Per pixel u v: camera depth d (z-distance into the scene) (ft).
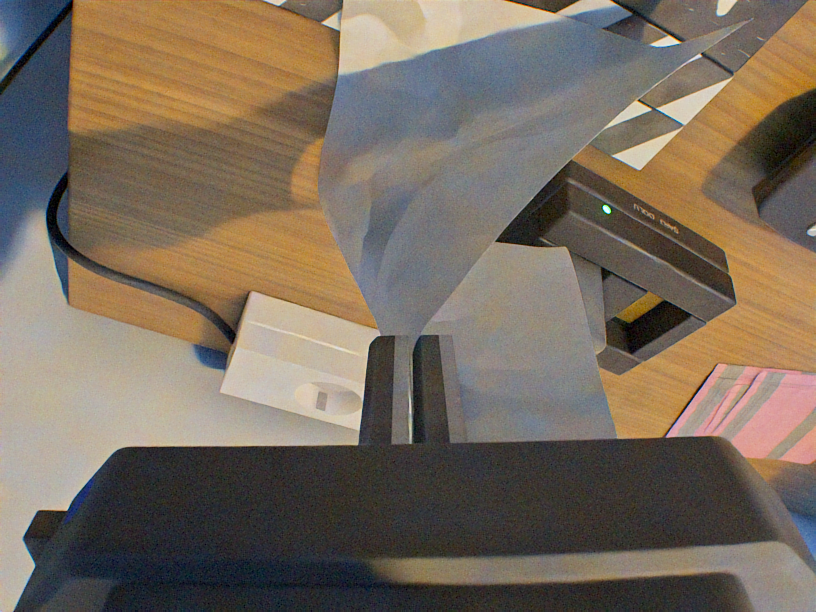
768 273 1.071
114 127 0.941
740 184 0.921
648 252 0.913
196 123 0.928
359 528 0.280
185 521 0.284
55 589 0.271
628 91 0.576
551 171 0.524
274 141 0.948
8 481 1.205
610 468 0.308
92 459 1.289
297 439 1.482
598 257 0.927
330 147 0.900
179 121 0.926
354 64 0.814
